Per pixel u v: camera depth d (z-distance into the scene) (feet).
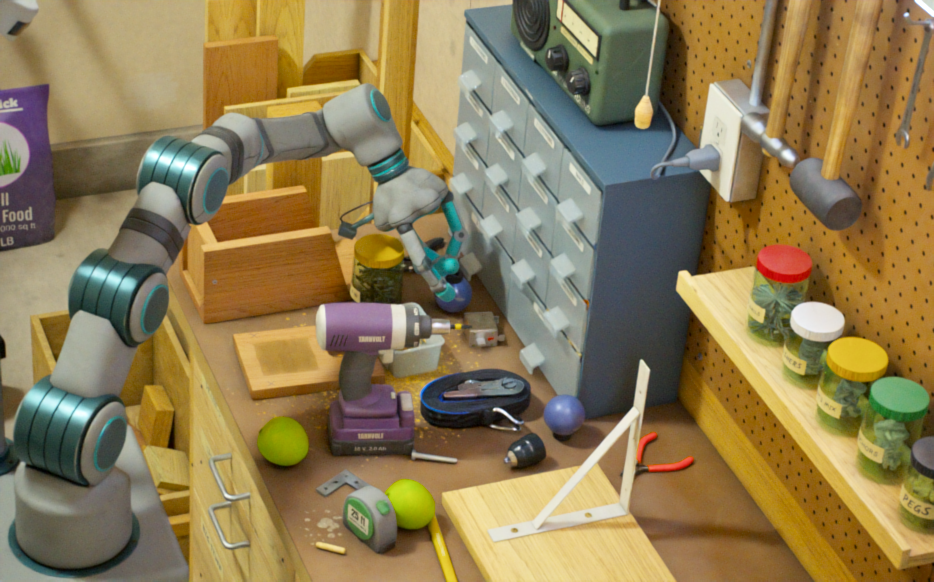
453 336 10.960
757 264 9.041
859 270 8.824
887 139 8.472
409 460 10.126
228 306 10.885
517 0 10.570
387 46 11.846
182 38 16.830
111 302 9.039
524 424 10.412
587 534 9.691
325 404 10.428
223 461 11.029
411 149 13.465
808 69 8.960
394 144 10.584
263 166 13.092
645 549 9.636
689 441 10.396
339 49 15.200
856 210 8.587
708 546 9.778
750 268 9.644
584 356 10.237
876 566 9.063
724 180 9.486
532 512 9.788
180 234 9.322
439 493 9.946
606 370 10.342
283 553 10.157
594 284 10.004
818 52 8.863
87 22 16.449
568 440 10.335
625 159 9.876
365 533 9.563
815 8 8.832
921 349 8.474
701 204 9.972
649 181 9.769
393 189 10.613
